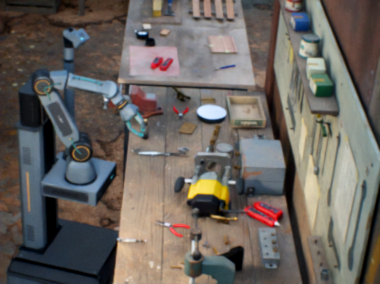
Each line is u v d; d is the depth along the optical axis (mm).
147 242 3452
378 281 2313
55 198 4363
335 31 3038
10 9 7770
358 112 2537
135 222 3568
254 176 3753
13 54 6978
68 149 4053
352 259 2529
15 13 7724
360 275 2516
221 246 3457
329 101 2860
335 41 2969
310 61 3024
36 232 4260
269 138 4252
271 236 3477
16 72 6690
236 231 3553
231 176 3811
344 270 2629
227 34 5540
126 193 3753
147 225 3554
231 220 3620
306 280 3389
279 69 4272
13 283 4314
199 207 3583
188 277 3274
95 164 4273
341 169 2724
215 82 4911
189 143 4166
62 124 3955
